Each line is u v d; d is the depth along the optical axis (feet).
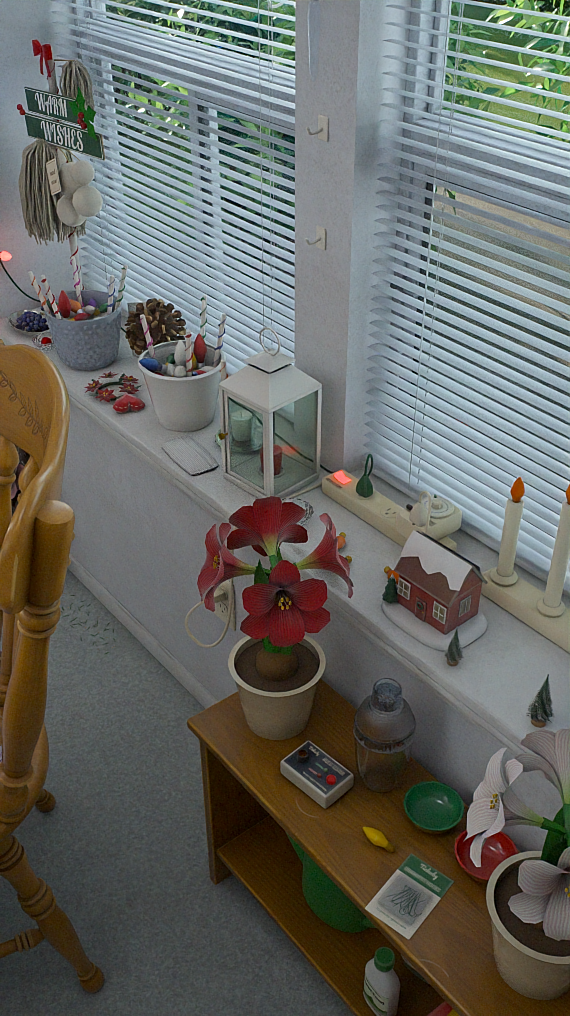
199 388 6.103
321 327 5.547
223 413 5.621
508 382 4.855
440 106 4.458
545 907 3.455
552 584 4.684
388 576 5.073
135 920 5.732
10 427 4.549
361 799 4.818
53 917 5.039
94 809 6.364
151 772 6.605
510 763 3.592
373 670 5.136
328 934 5.301
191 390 6.089
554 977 3.845
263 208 5.871
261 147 5.658
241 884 5.921
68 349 6.888
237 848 5.738
